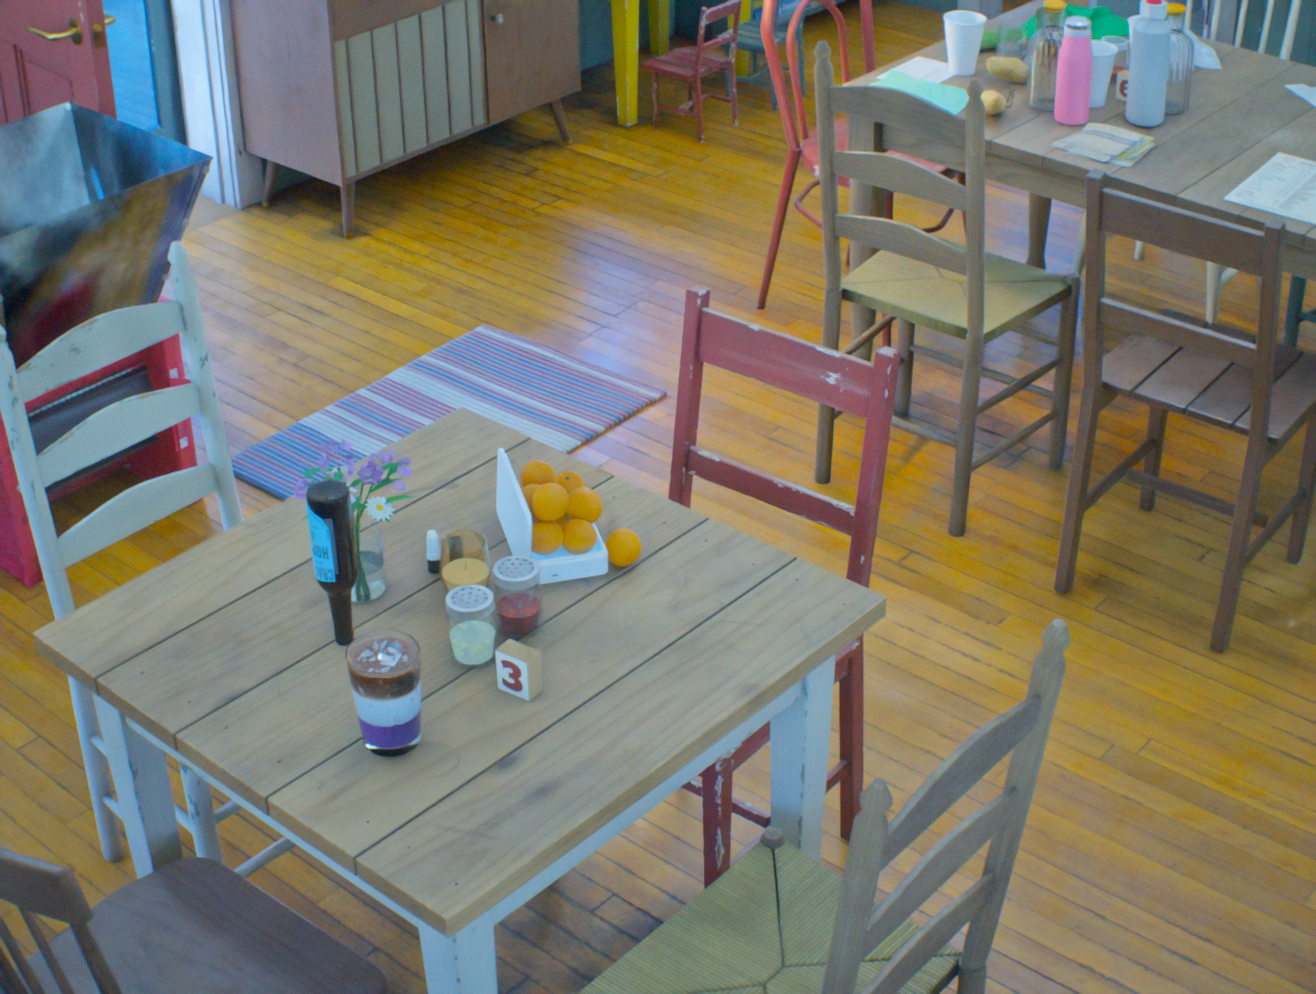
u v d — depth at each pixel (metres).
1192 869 3.206
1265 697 3.602
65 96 4.286
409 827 2.243
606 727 2.397
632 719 2.409
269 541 2.769
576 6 5.817
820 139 3.908
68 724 3.614
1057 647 2.130
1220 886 3.166
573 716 2.417
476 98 5.637
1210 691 3.625
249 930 2.518
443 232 5.492
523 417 4.573
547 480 2.731
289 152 5.461
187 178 3.803
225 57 5.449
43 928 3.139
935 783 2.017
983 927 2.377
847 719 3.155
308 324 5.022
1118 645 3.762
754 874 2.594
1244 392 3.691
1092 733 3.533
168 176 3.752
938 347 4.840
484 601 2.476
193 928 2.520
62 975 2.093
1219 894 3.150
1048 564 4.011
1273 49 6.249
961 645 3.780
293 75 5.315
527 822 2.248
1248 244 3.328
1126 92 4.187
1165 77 4.023
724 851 2.936
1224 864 3.212
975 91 3.606
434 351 4.856
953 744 3.521
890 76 4.314
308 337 4.960
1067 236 5.392
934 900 3.172
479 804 2.276
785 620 2.581
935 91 4.234
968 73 4.345
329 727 2.405
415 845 2.216
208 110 5.562
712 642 2.543
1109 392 3.796
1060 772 3.442
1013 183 4.085
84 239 3.697
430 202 5.675
